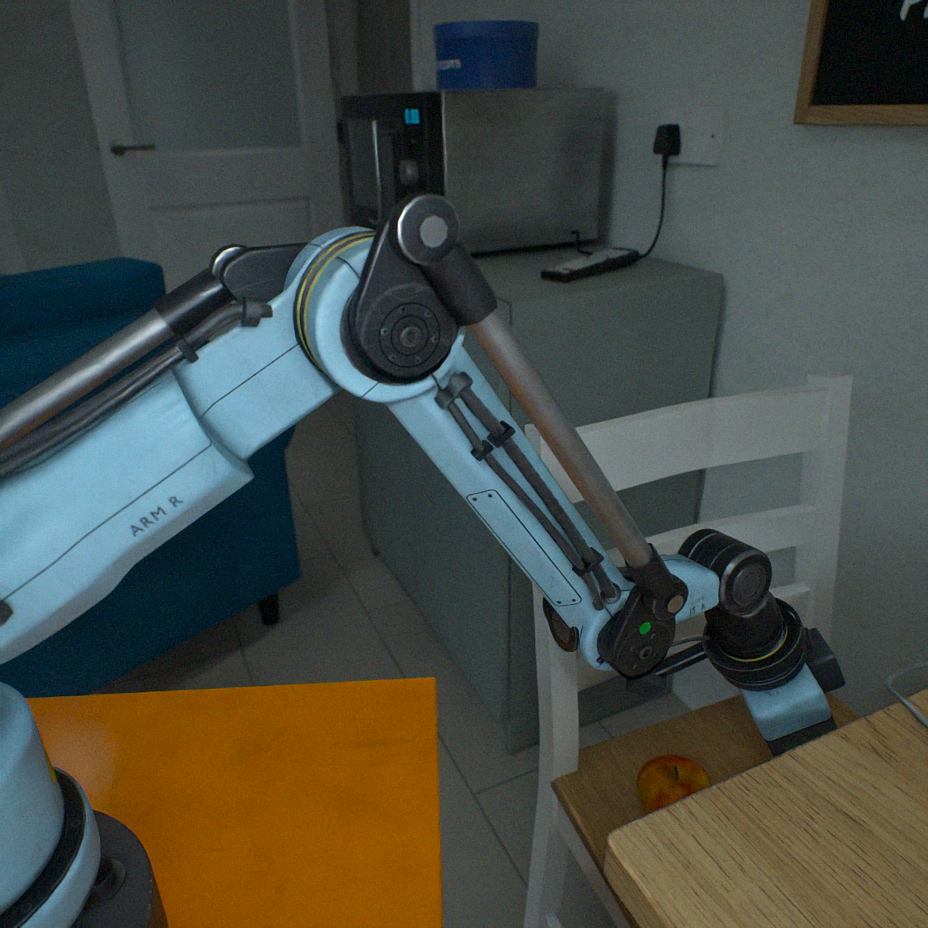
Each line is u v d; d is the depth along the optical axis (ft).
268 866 1.477
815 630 1.856
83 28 8.143
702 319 4.030
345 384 1.029
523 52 4.349
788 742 1.871
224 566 5.261
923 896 1.256
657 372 4.038
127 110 8.583
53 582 0.943
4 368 3.929
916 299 3.108
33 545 0.920
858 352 3.404
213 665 5.537
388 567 6.658
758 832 1.372
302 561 6.776
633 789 2.643
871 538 3.537
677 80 4.081
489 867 4.027
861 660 3.732
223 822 1.570
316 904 1.404
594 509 1.214
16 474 0.967
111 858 1.332
